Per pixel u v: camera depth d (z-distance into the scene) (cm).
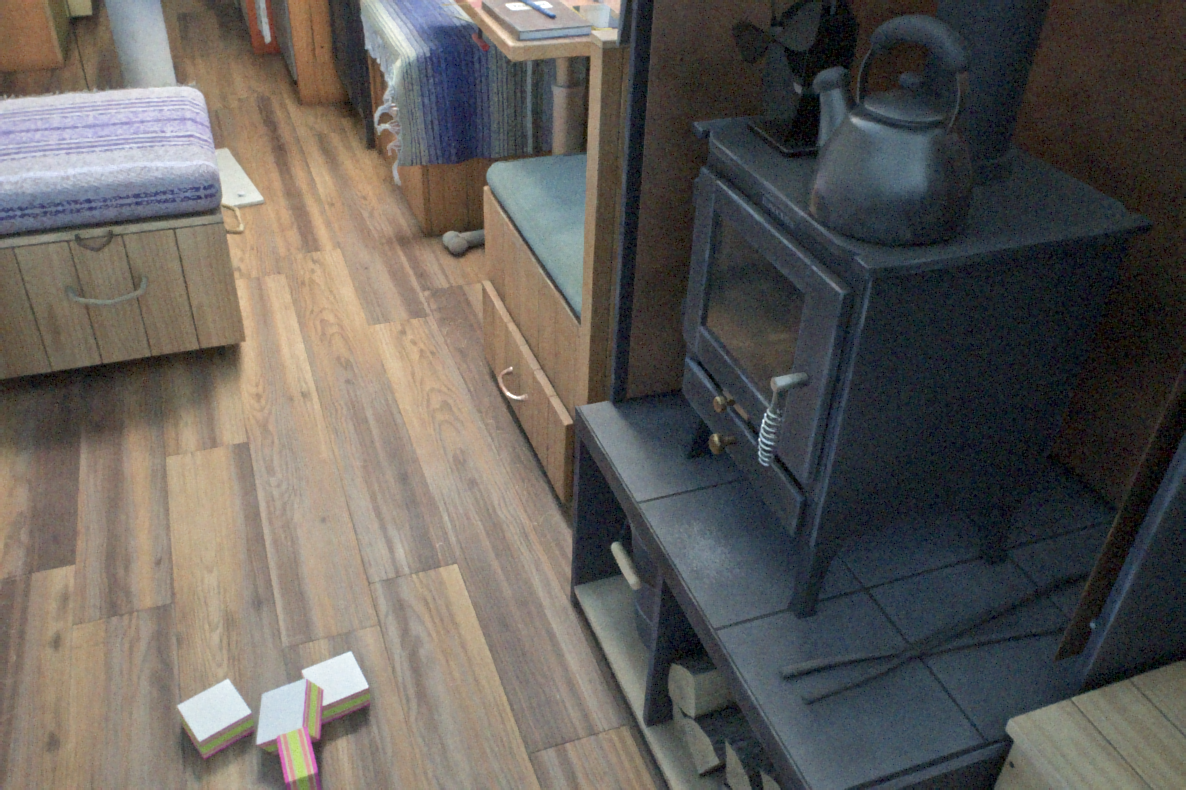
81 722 147.8
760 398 111.1
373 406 213.1
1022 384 106.7
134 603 166.6
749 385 113.1
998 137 102.1
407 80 250.4
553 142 240.1
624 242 133.7
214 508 185.8
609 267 150.2
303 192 296.5
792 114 104.2
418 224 282.6
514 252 192.8
